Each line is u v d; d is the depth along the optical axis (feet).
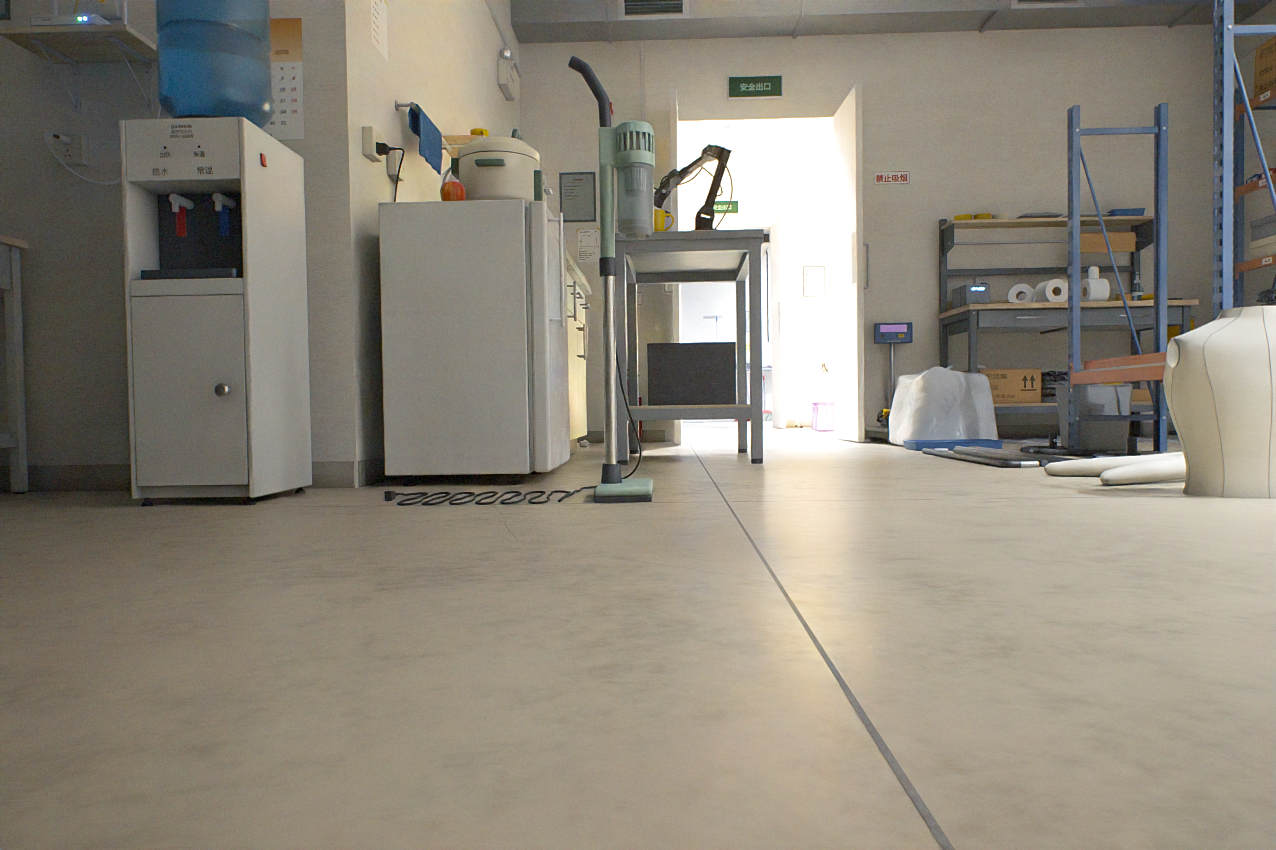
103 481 8.078
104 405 8.084
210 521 5.654
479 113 13.652
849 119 16.016
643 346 17.642
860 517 5.360
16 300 7.863
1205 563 3.684
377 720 1.958
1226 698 2.018
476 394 7.960
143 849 1.392
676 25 16.811
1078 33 17.204
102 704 2.095
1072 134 11.516
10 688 2.230
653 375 11.524
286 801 1.556
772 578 3.504
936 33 17.287
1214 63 8.539
